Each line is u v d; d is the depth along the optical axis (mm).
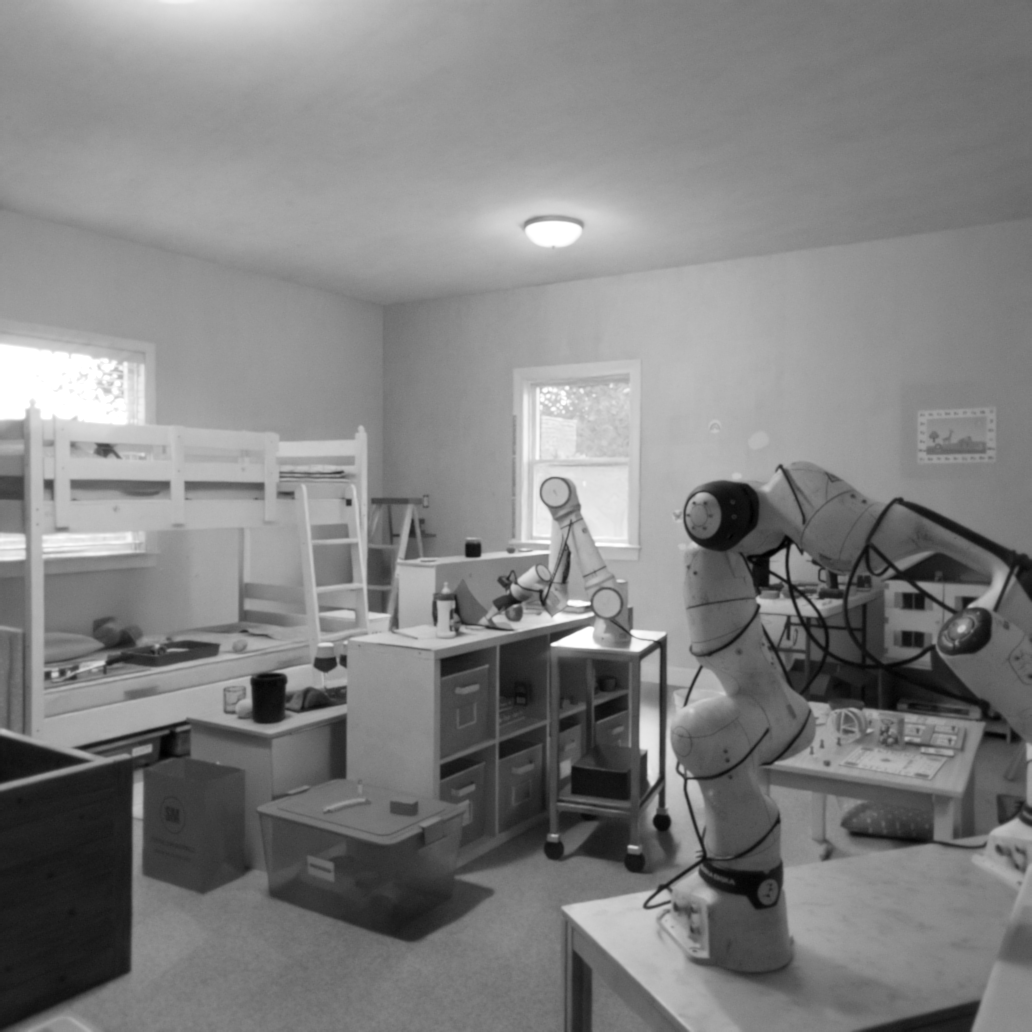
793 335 5984
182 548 6245
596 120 3885
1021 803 1799
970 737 3193
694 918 1489
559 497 3359
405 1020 2389
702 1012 1306
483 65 3395
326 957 2702
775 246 5861
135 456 6027
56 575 5542
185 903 3049
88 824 2518
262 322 6760
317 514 5264
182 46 3288
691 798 4094
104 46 3302
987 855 1838
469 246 5895
